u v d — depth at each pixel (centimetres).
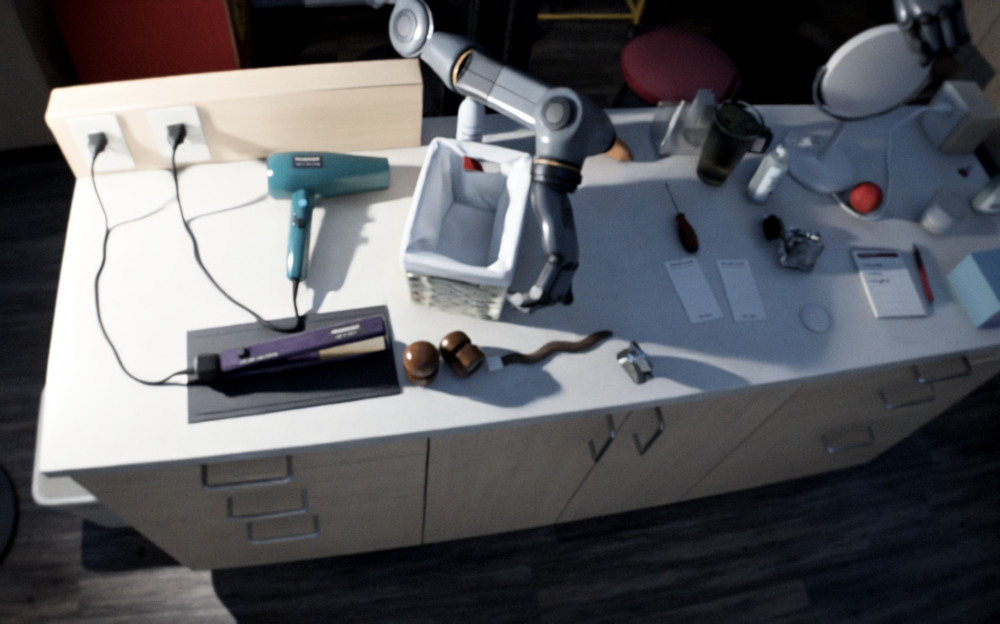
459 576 178.5
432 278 103.5
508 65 101.3
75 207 113.7
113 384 98.8
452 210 118.3
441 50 104.5
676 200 128.2
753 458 160.9
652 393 107.8
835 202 132.9
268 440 97.6
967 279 122.0
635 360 107.6
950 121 140.4
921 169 141.3
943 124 142.4
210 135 115.4
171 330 104.3
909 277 124.6
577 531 187.7
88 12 187.7
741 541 190.5
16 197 222.3
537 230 121.2
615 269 118.8
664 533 189.7
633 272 118.9
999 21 257.6
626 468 146.2
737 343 114.0
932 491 203.5
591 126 87.8
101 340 102.1
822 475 202.9
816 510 197.1
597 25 297.6
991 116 136.5
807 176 133.0
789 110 145.1
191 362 101.8
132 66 207.4
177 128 110.2
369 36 278.7
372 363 105.1
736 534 191.4
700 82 183.1
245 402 99.7
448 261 98.9
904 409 153.7
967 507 201.7
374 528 151.6
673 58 186.6
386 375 104.3
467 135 121.2
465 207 118.5
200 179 119.3
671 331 113.8
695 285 118.8
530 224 121.7
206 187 118.6
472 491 139.8
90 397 97.4
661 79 182.2
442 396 103.9
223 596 168.8
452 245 115.4
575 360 109.3
